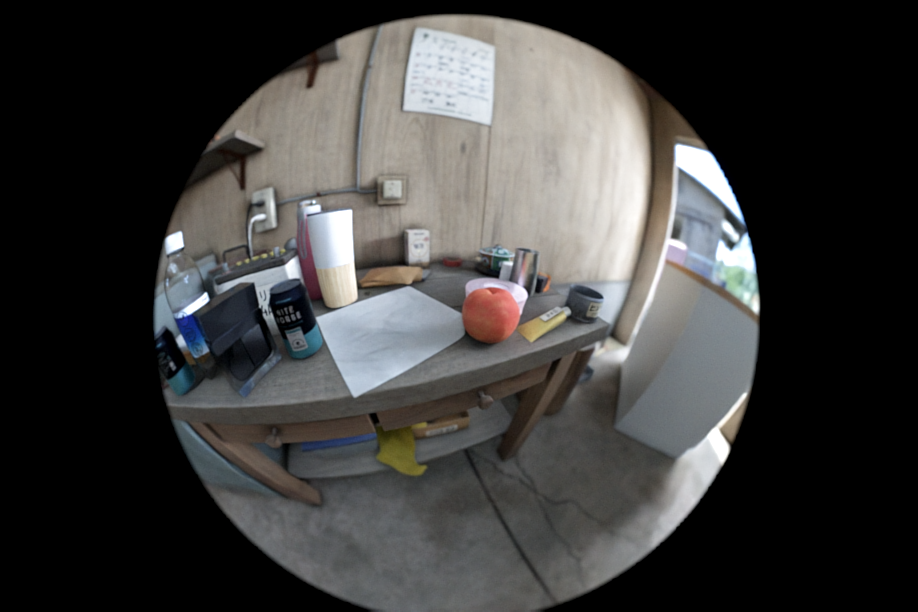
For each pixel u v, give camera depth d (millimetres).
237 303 141
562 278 968
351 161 411
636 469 571
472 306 262
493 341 273
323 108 277
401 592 217
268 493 326
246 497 310
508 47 270
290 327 196
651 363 726
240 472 243
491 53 287
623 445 717
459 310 377
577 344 335
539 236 782
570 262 935
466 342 293
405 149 450
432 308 373
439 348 276
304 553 240
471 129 472
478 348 282
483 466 725
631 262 1242
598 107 492
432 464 724
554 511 510
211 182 197
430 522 498
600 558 253
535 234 769
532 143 552
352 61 202
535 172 622
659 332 750
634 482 514
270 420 163
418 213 571
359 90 285
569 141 581
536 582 244
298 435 240
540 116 491
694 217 2229
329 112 294
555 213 751
